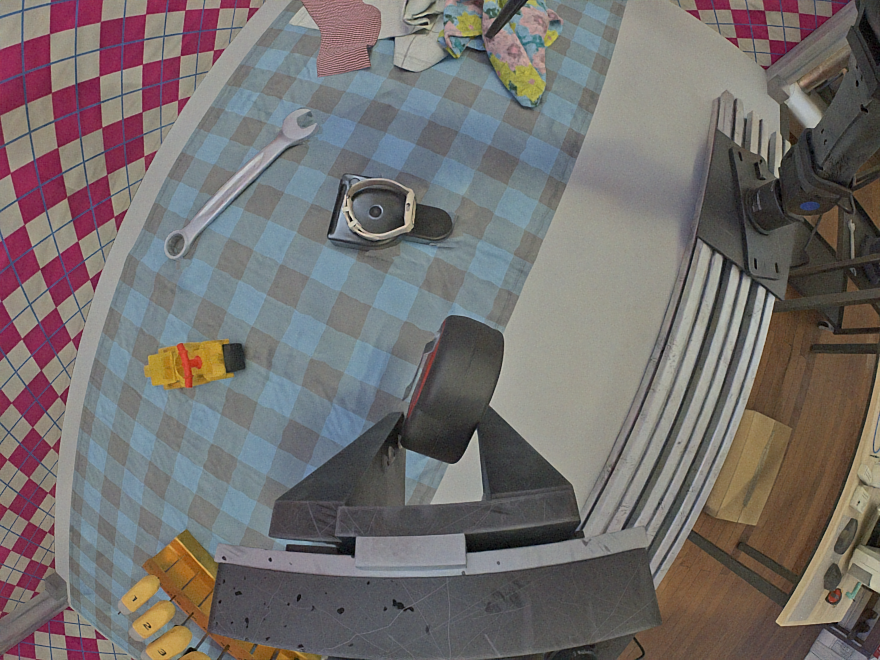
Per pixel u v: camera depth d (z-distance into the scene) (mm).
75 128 274
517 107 441
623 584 60
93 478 406
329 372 415
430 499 420
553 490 79
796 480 1358
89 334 416
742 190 389
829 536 614
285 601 65
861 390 1393
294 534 77
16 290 274
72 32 197
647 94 450
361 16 429
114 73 285
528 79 410
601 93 447
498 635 57
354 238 399
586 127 443
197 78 424
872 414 633
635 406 420
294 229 428
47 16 155
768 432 1261
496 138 439
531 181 437
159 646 229
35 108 207
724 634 1315
